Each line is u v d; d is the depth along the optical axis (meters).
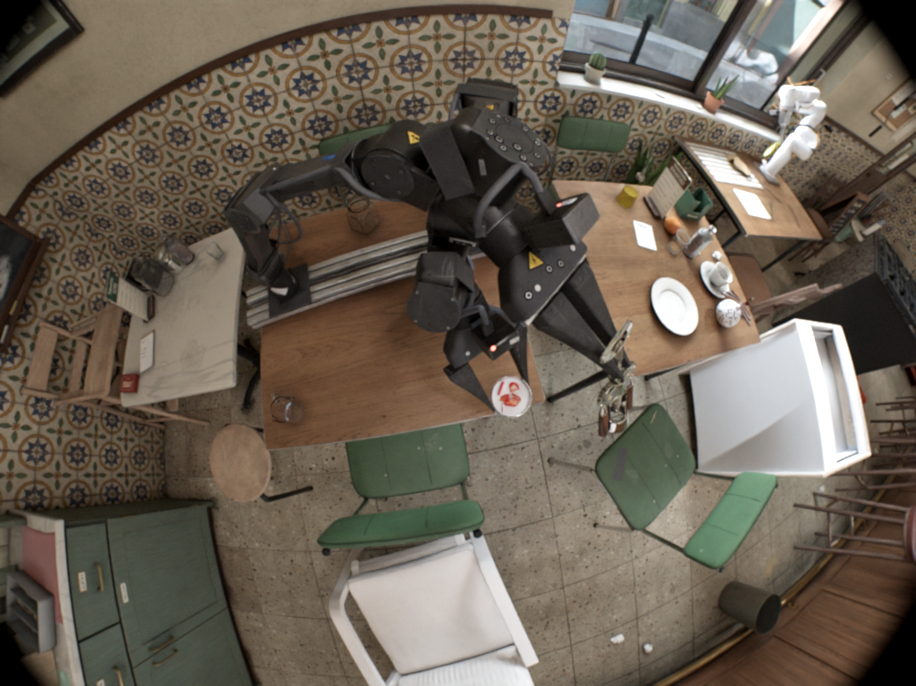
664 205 0.830
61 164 0.530
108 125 0.536
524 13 0.633
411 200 0.259
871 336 0.803
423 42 0.729
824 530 0.994
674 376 1.445
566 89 0.956
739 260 1.180
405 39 0.707
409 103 0.974
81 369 0.770
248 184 0.347
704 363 1.221
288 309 0.708
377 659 0.971
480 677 0.619
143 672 0.393
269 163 1.064
